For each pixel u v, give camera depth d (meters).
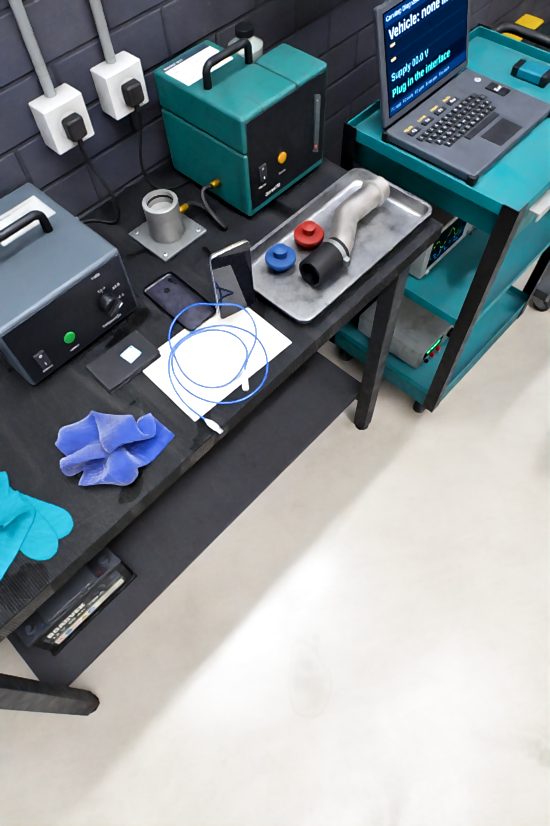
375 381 1.682
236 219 1.218
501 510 1.802
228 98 1.040
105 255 0.952
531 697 1.539
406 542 1.763
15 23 0.921
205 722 1.539
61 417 0.989
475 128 1.265
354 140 1.308
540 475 1.856
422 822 1.412
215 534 1.594
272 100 1.037
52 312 0.931
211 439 0.968
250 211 1.187
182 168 1.259
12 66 0.957
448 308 1.518
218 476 1.681
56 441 0.943
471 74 1.372
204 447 0.966
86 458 0.901
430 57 1.268
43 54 0.983
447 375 1.648
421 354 1.763
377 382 1.706
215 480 1.675
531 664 1.579
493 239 1.216
